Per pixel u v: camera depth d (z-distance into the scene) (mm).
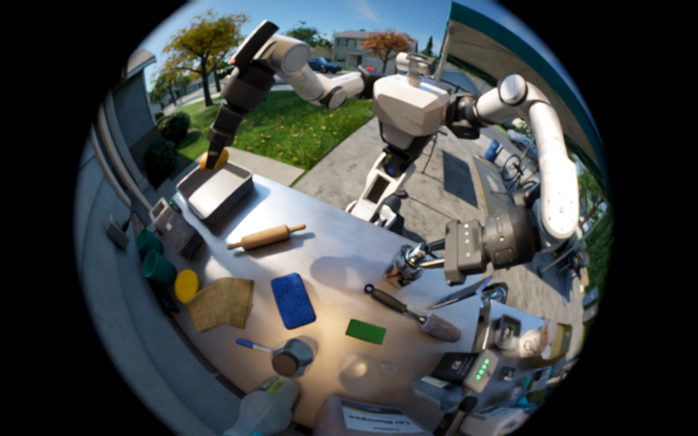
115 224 152
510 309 340
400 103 429
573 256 884
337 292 380
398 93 413
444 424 163
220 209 446
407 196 1848
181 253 329
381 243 469
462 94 338
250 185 534
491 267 1373
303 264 414
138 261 260
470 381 140
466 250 209
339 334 322
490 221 177
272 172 1889
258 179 583
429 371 263
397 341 316
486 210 1905
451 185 2114
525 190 141
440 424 169
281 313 307
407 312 333
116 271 109
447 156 2677
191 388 96
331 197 1725
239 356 254
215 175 585
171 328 207
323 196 1724
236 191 481
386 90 429
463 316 347
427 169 2260
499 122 243
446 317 349
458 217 1750
